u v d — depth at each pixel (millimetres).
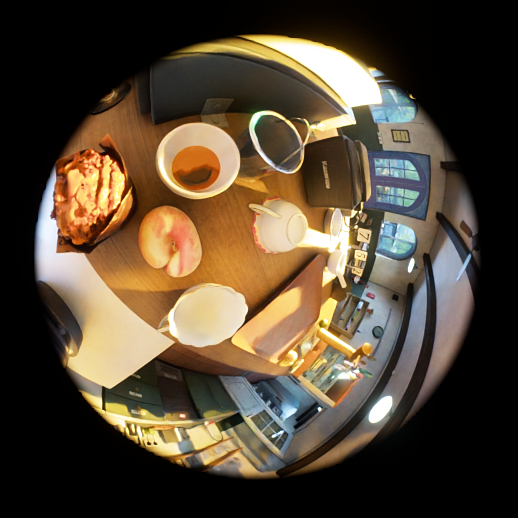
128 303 103
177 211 98
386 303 2391
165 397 491
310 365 929
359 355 425
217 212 150
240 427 953
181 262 105
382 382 757
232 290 141
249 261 205
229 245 175
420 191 973
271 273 246
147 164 78
